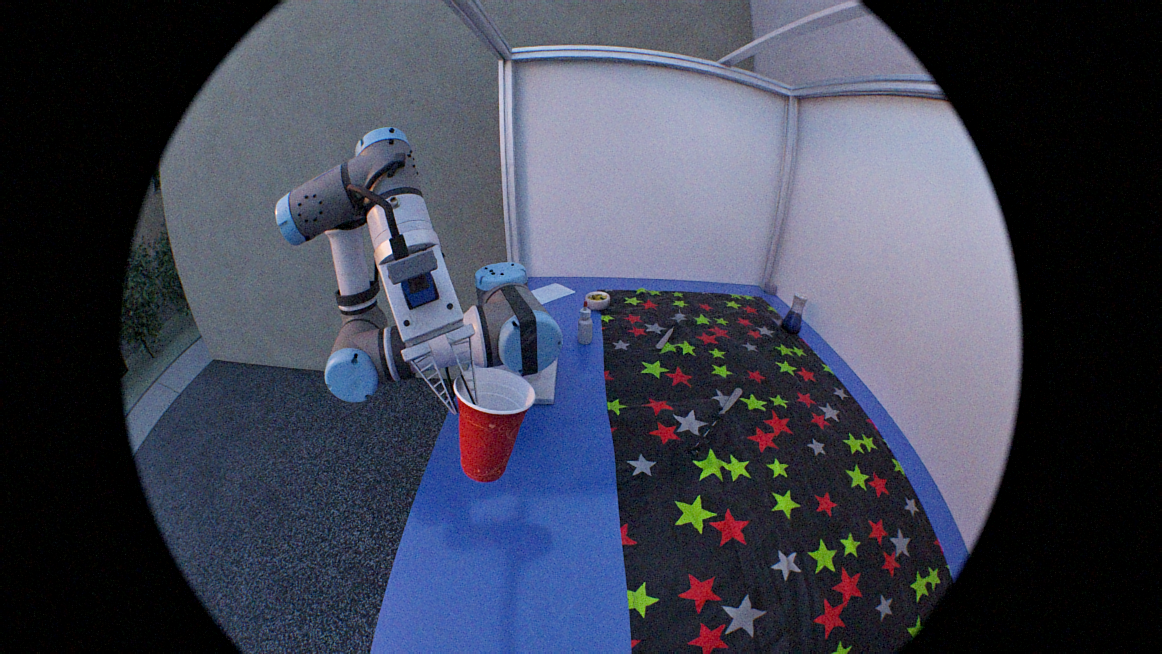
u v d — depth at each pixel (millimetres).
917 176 313
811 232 764
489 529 358
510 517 375
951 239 265
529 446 481
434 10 761
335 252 345
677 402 557
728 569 294
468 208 1349
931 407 342
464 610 261
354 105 1002
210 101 640
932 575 152
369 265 1503
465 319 400
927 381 361
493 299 458
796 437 464
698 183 886
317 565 828
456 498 394
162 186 835
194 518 684
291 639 487
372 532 1036
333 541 950
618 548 337
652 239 1003
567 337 752
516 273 496
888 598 172
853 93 398
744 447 460
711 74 664
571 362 668
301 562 811
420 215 260
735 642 210
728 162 835
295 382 1843
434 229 1403
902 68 216
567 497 404
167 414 1215
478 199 1326
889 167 391
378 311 431
